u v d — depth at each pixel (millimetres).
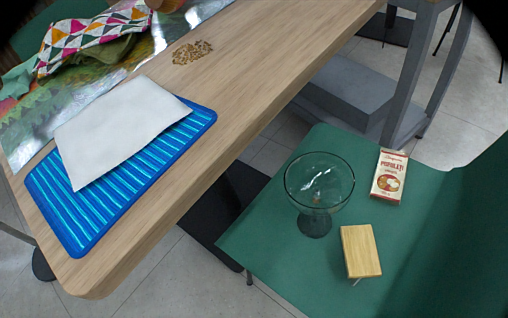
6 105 458
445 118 1120
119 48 435
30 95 444
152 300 936
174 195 241
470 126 1070
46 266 1082
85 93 386
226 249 501
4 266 1156
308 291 436
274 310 842
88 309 959
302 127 1251
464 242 348
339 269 451
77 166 278
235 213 1049
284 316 827
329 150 589
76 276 215
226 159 270
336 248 473
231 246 504
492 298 213
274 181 585
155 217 232
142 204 243
